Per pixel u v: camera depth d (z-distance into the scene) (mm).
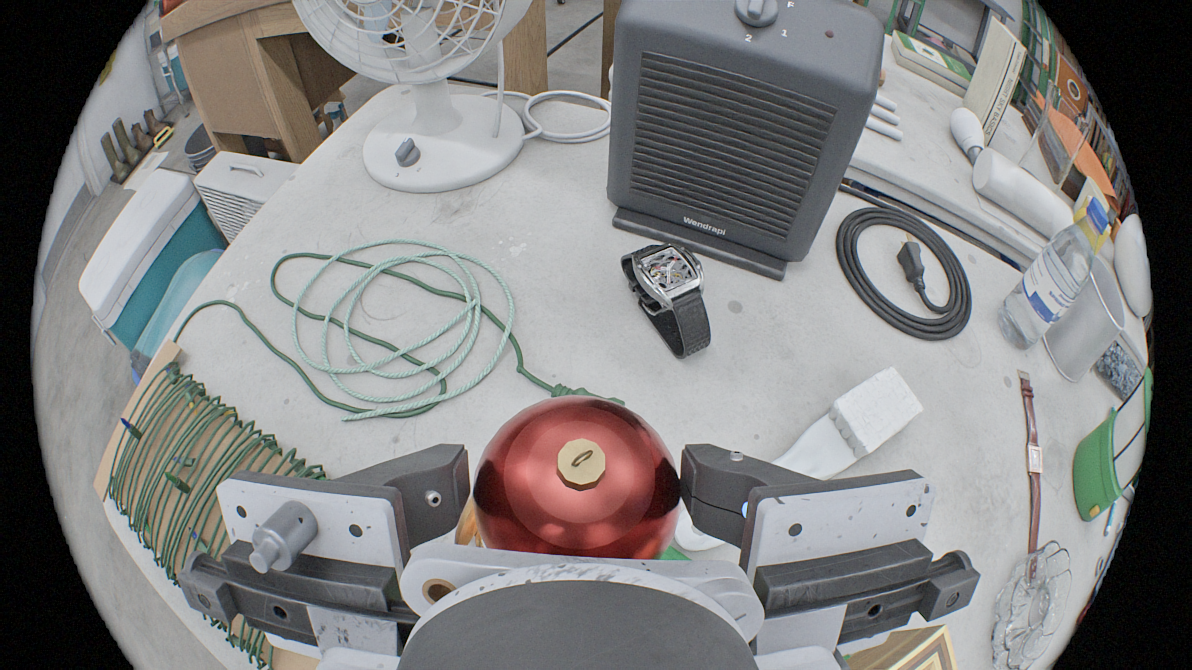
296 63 910
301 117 977
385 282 422
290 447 341
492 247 443
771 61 283
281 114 911
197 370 371
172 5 1261
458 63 419
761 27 277
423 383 373
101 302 839
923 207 552
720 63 299
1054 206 448
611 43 1007
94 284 867
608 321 405
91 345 1214
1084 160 546
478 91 582
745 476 131
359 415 351
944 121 627
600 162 505
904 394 329
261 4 613
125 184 1756
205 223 1196
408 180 470
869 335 403
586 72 1942
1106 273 323
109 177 1805
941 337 397
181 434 316
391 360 383
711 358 389
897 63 724
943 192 521
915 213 1026
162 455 286
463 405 365
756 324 406
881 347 397
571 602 54
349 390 364
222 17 646
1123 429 232
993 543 300
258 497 84
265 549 69
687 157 376
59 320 1276
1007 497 320
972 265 457
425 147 481
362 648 69
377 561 86
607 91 1125
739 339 398
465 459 157
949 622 270
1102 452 268
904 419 313
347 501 86
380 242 442
